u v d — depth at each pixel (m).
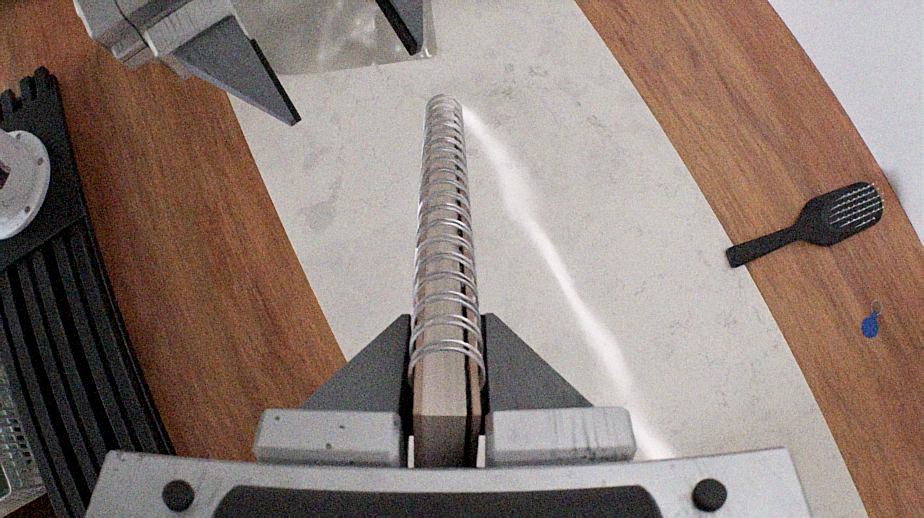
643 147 0.665
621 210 0.648
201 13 0.179
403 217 0.645
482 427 0.142
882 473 0.581
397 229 0.642
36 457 0.542
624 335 0.618
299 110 0.673
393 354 0.146
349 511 0.087
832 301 0.627
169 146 0.665
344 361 0.612
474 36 0.695
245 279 0.630
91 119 0.674
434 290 0.160
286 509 0.086
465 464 0.143
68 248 0.602
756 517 0.096
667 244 0.640
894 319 0.622
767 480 0.102
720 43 0.700
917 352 0.613
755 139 0.671
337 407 0.130
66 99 0.682
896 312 0.624
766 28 0.707
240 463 0.108
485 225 0.644
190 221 0.645
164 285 0.628
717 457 0.107
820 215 0.637
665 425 0.597
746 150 0.667
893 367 0.609
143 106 0.677
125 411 0.564
